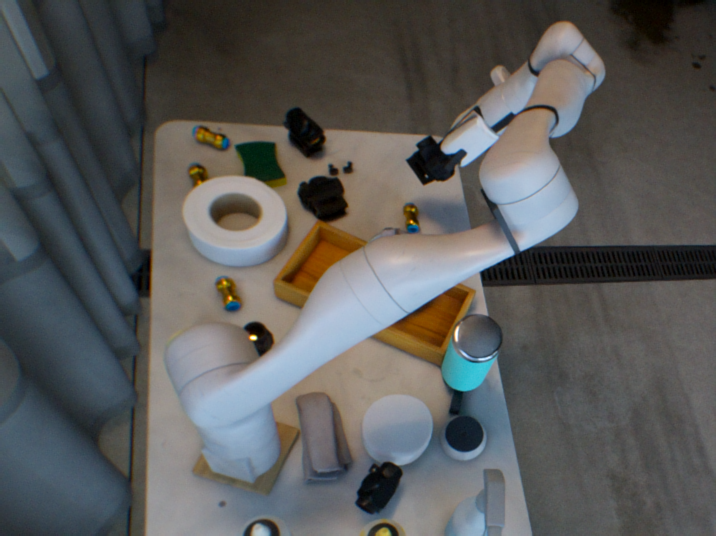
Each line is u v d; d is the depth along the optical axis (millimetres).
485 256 755
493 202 741
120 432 1622
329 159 1304
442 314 1222
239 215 1186
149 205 1907
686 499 2066
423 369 1172
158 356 1032
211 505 965
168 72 2128
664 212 2606
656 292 2406
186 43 2202
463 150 1092
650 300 2380
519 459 1939
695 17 3303
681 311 2406
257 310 1118
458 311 1237
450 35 2648
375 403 1065
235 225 1174
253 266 1151
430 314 1214
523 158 705
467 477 1111
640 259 2456
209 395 712
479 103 1055
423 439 1066
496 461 1141
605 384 2156
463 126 1074
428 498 1074
